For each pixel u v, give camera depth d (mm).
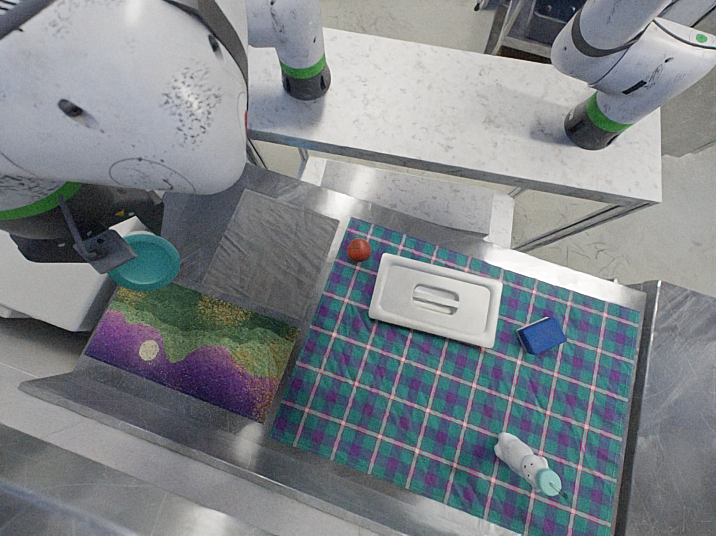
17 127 123
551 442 629
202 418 636
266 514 467
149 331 672
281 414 638
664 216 1665
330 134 777
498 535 594
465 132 780
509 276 704
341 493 559
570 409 642
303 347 667
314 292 694
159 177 158
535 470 502
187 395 645
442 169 791
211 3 150
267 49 832
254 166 762
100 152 138
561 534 594
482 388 651
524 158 765
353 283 699
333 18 1943
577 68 615
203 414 638
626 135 781
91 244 266
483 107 797
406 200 1407
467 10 1964
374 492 601
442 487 610
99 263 270
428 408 642
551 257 1611
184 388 647
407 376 655
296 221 730
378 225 730
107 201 260
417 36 1917
